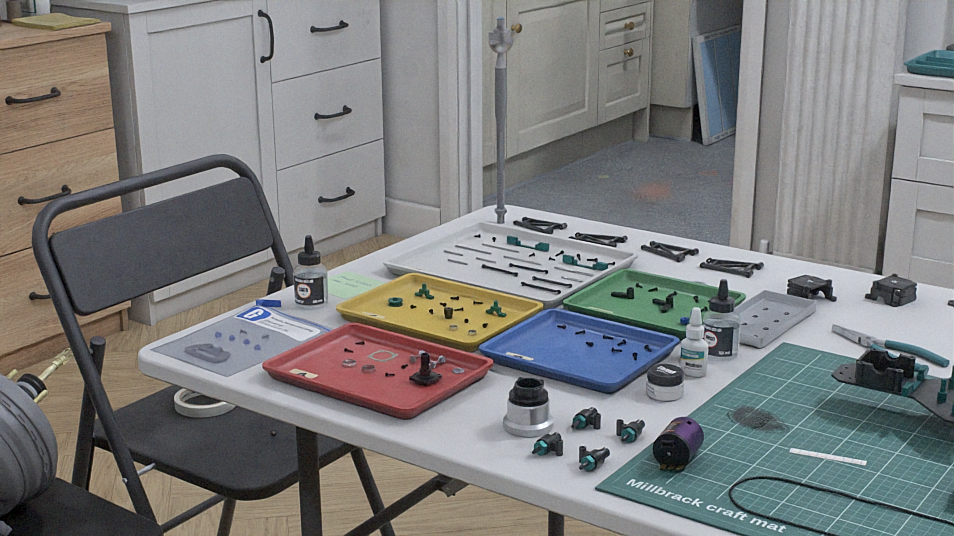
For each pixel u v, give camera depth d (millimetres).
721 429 1318
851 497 1185
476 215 2019
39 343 3380
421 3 4071
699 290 1673
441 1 4010
